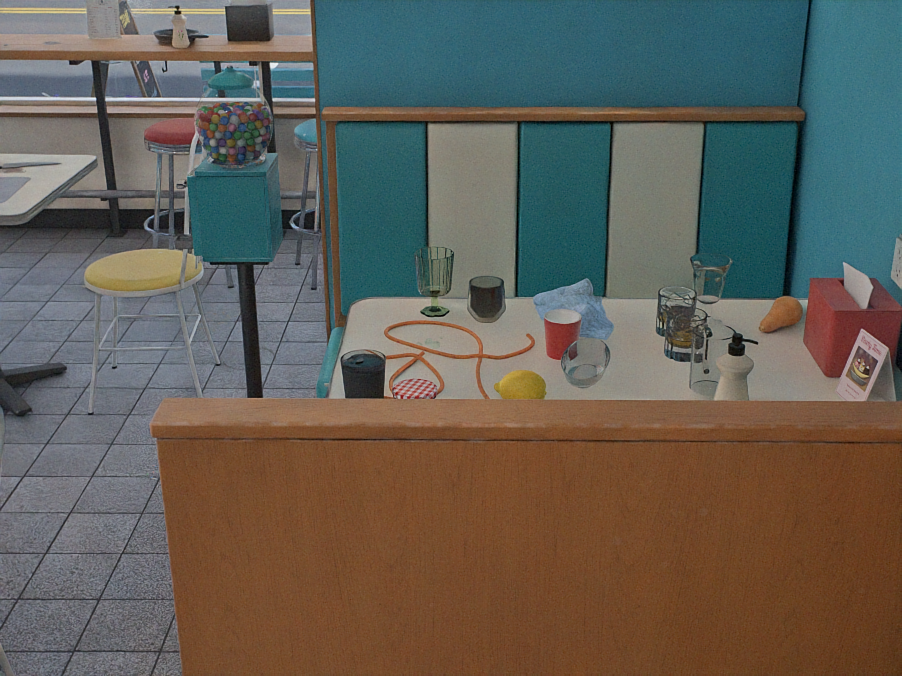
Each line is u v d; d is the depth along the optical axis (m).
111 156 5.556
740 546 1.582
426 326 2.683
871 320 2.371
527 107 3.251
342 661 1.666
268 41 5.229
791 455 1.527
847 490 1.545
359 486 1.555
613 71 3.241
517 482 1.549
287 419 1.527
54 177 3.847
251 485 1.557
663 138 3.212
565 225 3.290
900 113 2.505
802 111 3.187
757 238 3.292
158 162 4.882
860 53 2.767
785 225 3.280
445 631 1.644
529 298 2.840
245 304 3.492
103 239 5.632
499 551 1.591
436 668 1.668
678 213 3.274
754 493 1.550
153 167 5.664
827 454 1.525
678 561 1.593
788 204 3.263
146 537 3.252
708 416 1.532
